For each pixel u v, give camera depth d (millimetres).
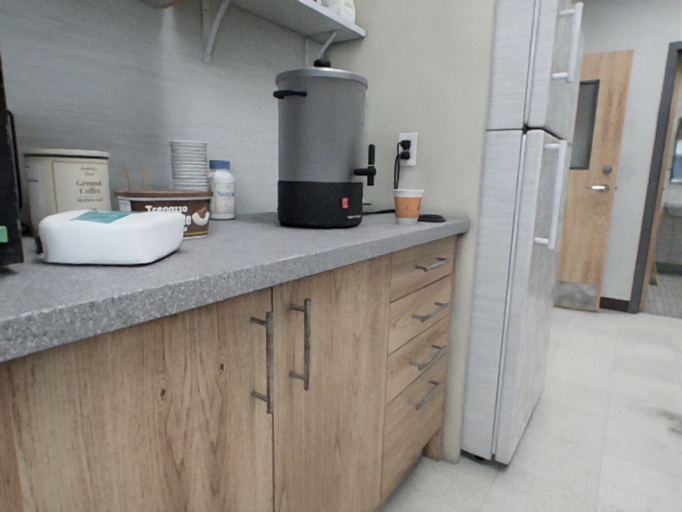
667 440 1745
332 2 1440
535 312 1586
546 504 1383
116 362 499
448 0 1351
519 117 1328
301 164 1015
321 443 890
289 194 1044
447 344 1493
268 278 638
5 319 370
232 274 578
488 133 1387
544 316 1798
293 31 1493
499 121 1363
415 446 1353
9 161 497
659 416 1924
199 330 593
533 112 1304
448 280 1421
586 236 3390
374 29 1508
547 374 2317
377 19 1496
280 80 1019
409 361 1228
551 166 1488
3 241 499
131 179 1078
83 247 567
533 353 1668
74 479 475
